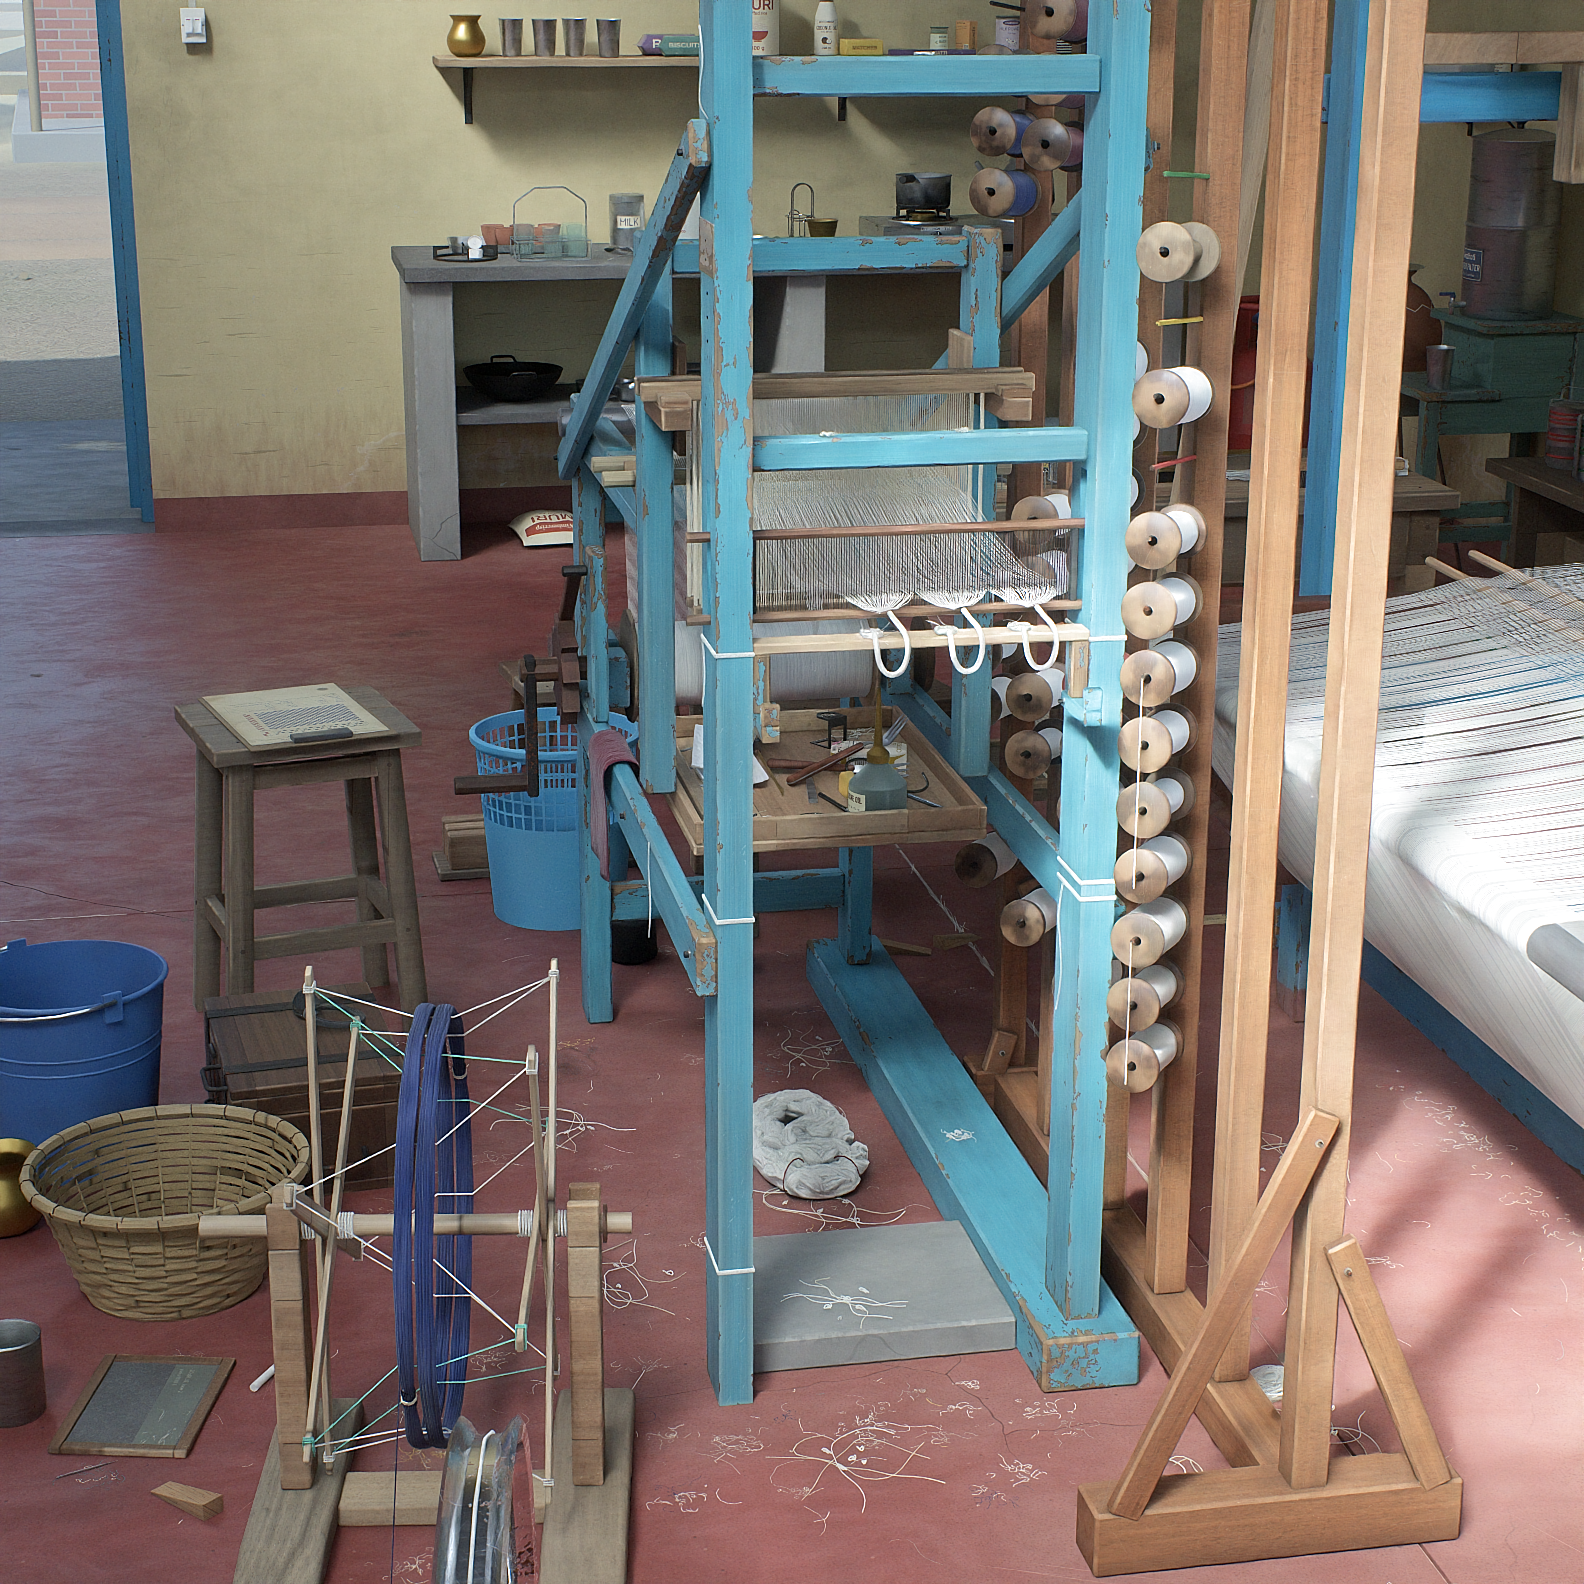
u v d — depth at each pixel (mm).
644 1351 3425
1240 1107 3114
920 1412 3287
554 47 7732
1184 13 8198
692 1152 3983
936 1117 3930
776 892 4471
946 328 8333
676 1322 3497
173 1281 3452
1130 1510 2937
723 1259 3244
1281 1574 2968
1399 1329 3488
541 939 4823
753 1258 3566
